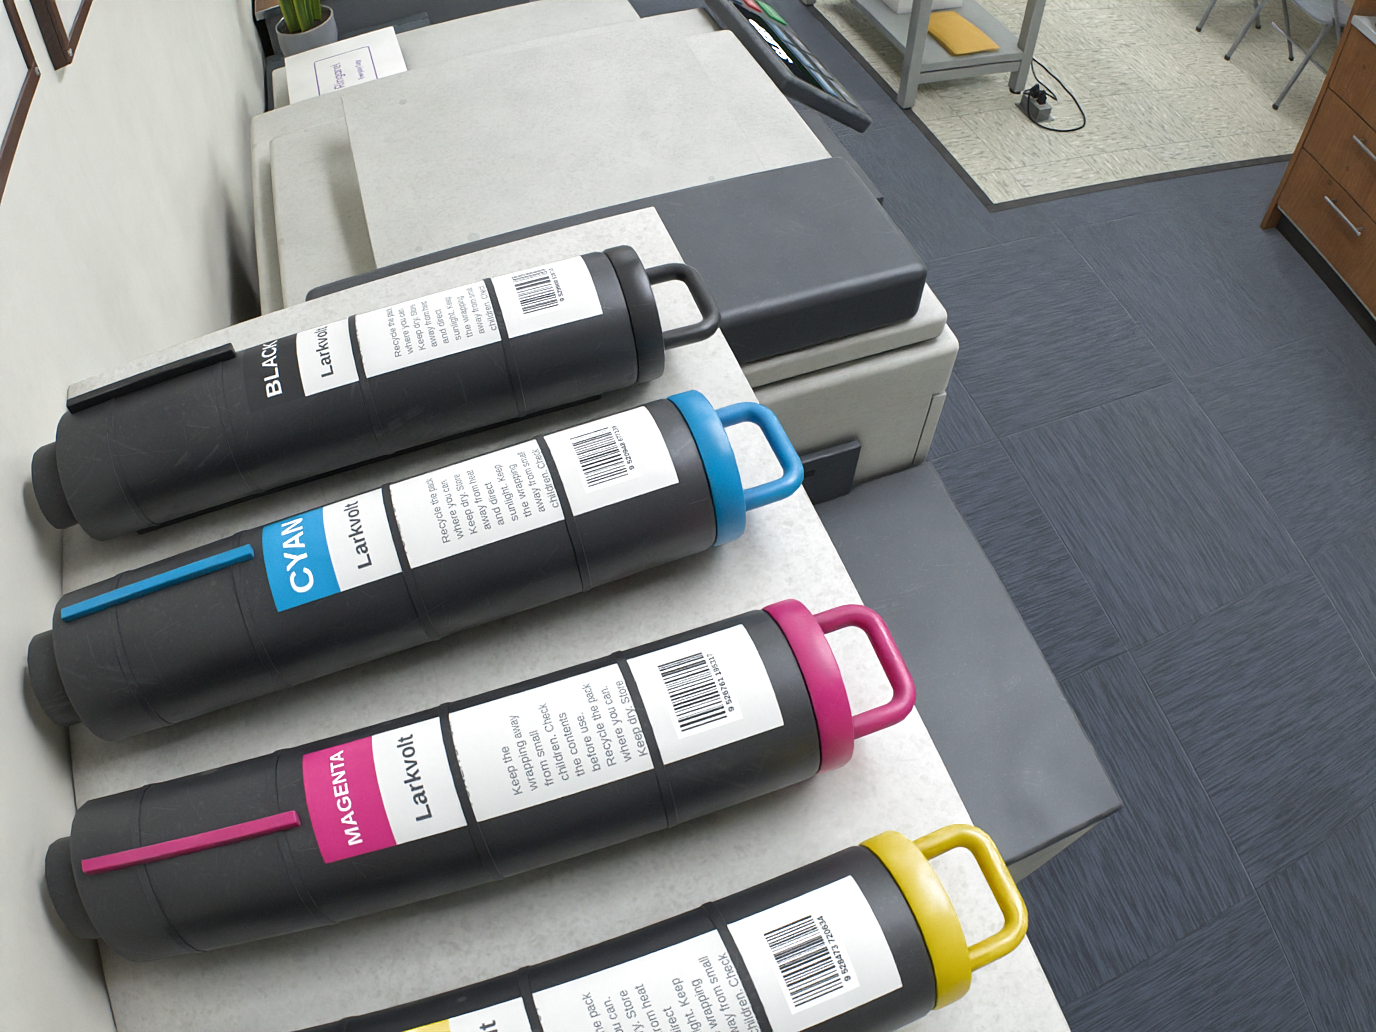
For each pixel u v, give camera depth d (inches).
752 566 21.05
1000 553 84.87
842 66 126.72
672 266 23.43
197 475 19.71
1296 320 102.26
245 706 19.09
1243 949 64.64
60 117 26.31
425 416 20.86
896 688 17.66
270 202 48.63
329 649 17.67
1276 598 82.10
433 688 19.44
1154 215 111.24
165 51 43.95
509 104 45.70
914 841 16.08
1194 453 91.14
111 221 31.02
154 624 16.63
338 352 20.12
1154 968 64.54
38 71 22.53
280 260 43.60
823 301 37.94
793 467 20.22
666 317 24.99
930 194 111.48
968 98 123.36
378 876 14.89
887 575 46.21
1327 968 62.70
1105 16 140.17
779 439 20.61
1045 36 134.54
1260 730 75.04
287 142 48.78
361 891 14.92
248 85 74.86
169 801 14.86
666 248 26.42
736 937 14.00
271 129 52.51
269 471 20.36
